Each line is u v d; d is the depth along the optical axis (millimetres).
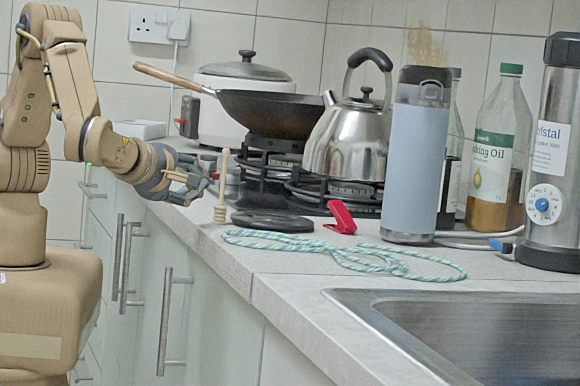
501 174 1749
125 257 1989
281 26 2858
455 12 2188
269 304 1249
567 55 1481
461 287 1350
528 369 1315
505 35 1996
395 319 1252
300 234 1599
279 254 1438
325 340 1075
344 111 1883
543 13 1875
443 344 1276
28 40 1484
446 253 1567
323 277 1327
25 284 1574
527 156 1763
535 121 1882
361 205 1872
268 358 1308
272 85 2510
